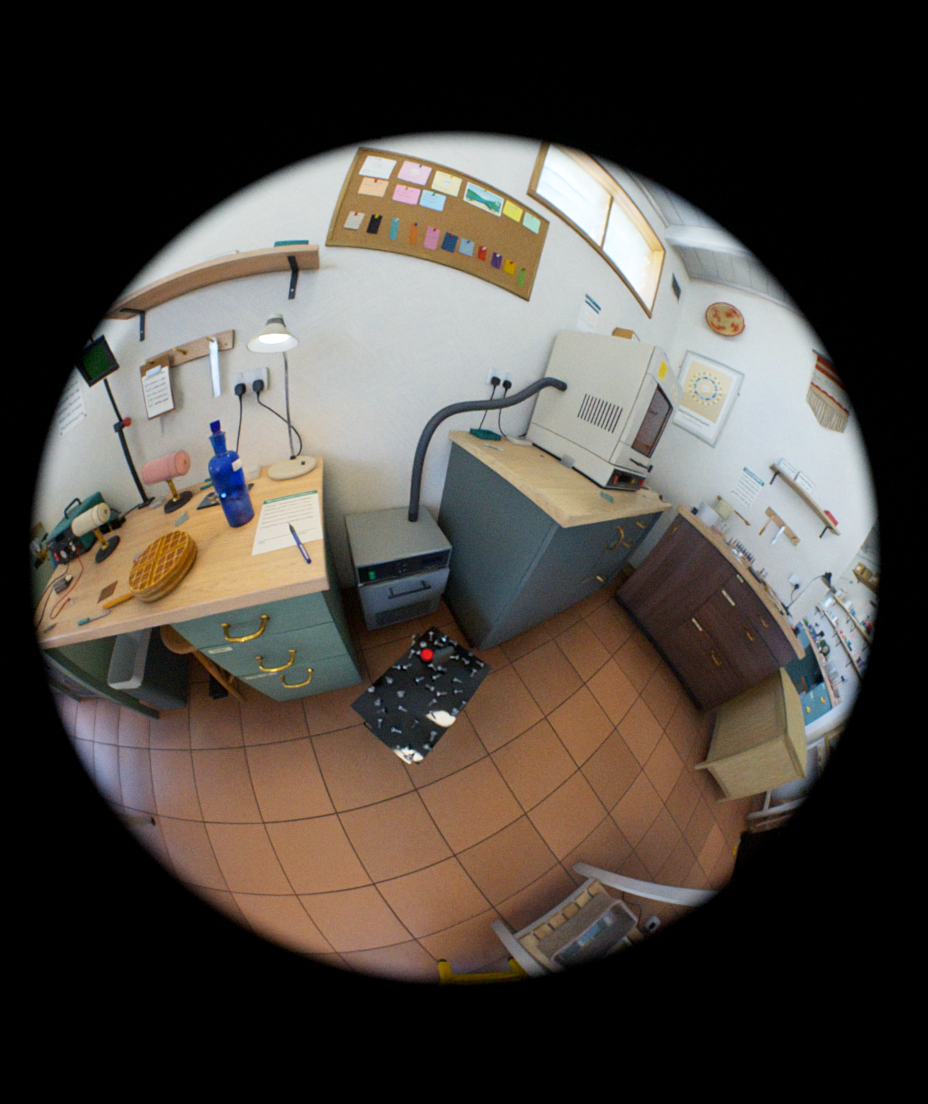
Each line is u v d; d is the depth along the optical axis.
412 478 0.795
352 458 0.757
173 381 0.213
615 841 0.361
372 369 0.562
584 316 0.602
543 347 0.699
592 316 0.605
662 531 1.469
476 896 0.238
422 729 0.519
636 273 0.448
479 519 0.806
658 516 1.144
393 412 0.706
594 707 0.918
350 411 0.633
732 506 0.870
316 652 0.510
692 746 0.663
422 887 0.261
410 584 0.861
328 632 0.476
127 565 0.181
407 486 0.960
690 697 0.931
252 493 0.455
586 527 0.607
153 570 0.187
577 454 0.748
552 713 0.889
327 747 0.621
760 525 0.679
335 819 0.415
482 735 0.789
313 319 0.356
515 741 0.780
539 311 0.561
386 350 0.533
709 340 0.519
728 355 0.456
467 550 0.923
